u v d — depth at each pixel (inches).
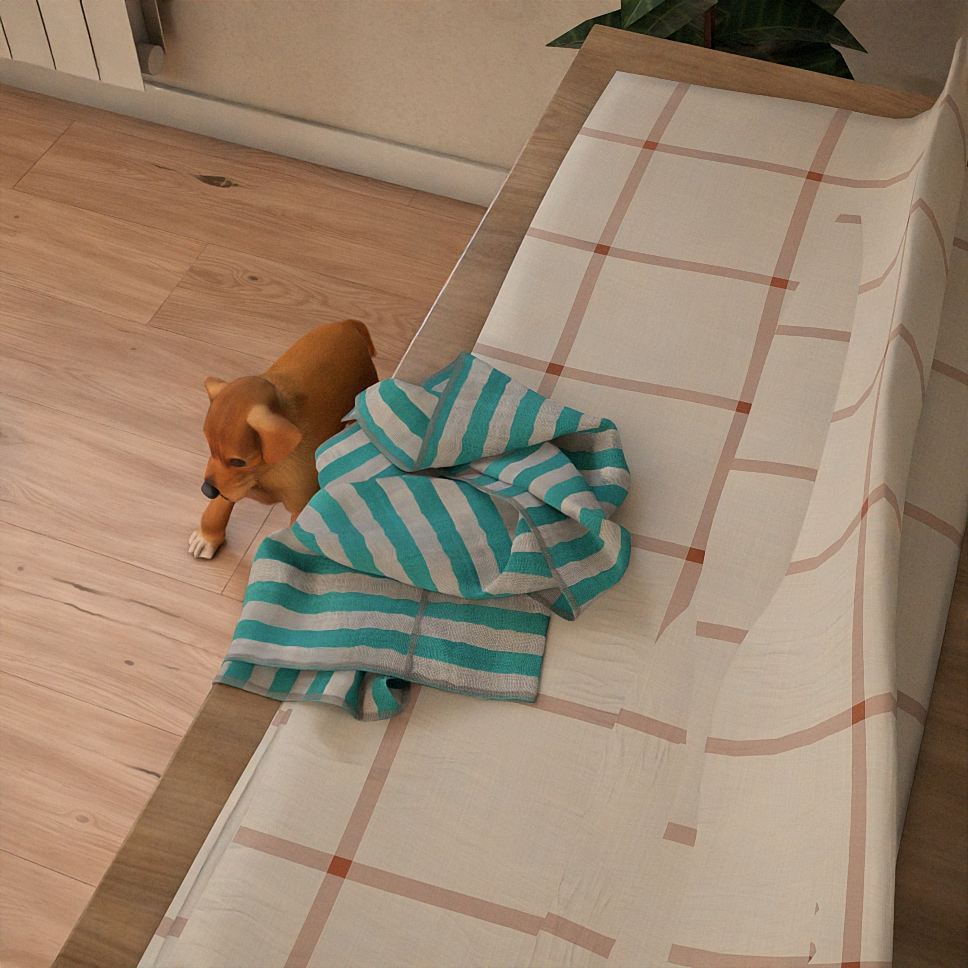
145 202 84.67
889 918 21.69
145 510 69.53
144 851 25.94
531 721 27.28
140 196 85.02
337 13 78.25
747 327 34.22
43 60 83.15
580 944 24.19
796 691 26.30
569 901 24.75
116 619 65.38
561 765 26.60
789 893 23.49
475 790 26.36
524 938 24.36
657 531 30.20
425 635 28.14
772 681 27.02
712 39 52.82
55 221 83.47
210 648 64.40
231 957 24.41
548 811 25.96
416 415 32.03
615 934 24.28
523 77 76.87
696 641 28.31
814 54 52.10
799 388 32.50
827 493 29.87
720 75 41.79
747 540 29.71
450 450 31.08
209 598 66.18
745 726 26.66
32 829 58.63
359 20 78.05
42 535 68.49
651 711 27.27
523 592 28.75
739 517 30.20
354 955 24.39
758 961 23.02
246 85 84.95
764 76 41.78
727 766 26.22
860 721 24.10
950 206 33.61
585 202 37.56
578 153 38.88
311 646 28.22
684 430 32.05
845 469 29.71
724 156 38.60
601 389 33.07
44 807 59.27
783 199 37.32
